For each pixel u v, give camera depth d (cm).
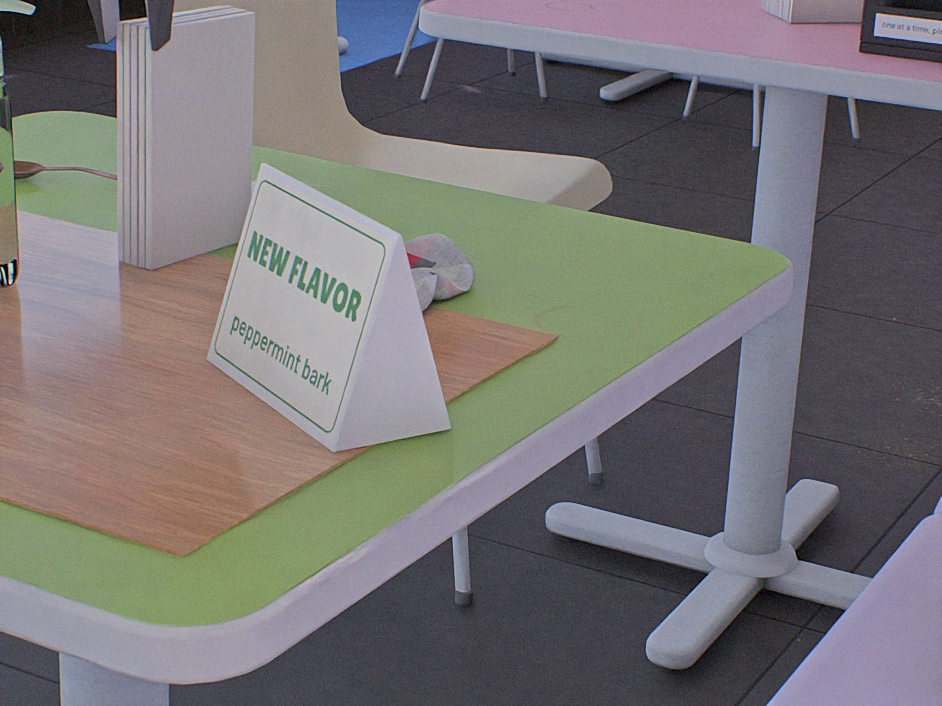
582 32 207.9
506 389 110.4
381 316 99.3
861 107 517.7
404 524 94.1
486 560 259.7
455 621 243.6
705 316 123.5
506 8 218.8
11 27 554.2
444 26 214.9
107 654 84.5
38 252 129.4
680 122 494.2
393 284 99.1
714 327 123.4
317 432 101.8
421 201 145.3
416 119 486.0
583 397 109.8
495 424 105.6
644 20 215.4
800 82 197.8
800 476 289.8
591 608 248.2
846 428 308.0
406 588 251.3
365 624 241.9
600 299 125.8
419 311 100.5
